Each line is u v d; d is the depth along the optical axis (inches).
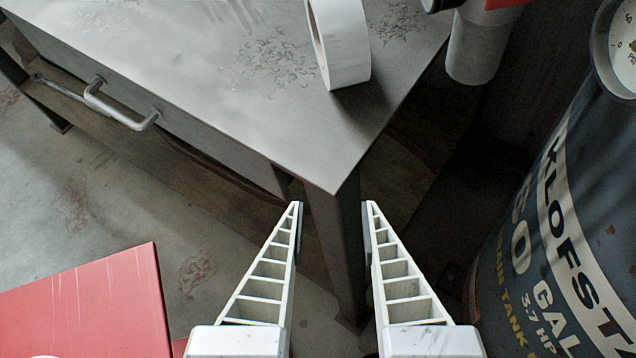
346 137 17.55
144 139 49.22
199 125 20.47
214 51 20.48
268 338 4.78
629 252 14.05
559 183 18.25
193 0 22.30
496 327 28.56
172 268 51.84
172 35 21.26
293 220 6.99
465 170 54.03
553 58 40.32
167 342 20.90
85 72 25.37
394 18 20.33
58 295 22.51
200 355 4.63
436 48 19.24
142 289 22.22
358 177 20.71
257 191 42.78
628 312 15.02
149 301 21.89
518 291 23.77
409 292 5.86
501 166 53.80
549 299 20.21
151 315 21.55
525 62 42.47
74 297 22.38
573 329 19.01
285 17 21.07
